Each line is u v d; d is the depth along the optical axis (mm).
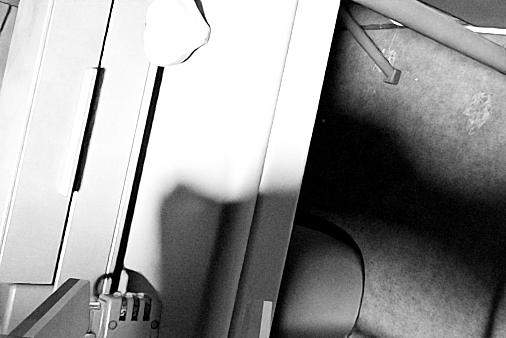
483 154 990
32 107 336
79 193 359
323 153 1317
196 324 313
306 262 1024
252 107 311
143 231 383
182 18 334
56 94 343
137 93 373
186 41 342
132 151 377
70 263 361
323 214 1283
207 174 330
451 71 1073
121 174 374
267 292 334
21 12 390
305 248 1033
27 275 346
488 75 1009
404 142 1134
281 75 318
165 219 361
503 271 926
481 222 972
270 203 328
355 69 1280
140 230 387
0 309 356
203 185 331
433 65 1109
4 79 397
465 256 985
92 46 352
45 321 171
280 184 330
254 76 311
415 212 1080
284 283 1009
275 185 328
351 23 1064
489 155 981
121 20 361
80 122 342
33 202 343
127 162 375
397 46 1192
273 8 311
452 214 1019
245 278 324
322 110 1346
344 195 1241
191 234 333
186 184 347
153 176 385
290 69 325
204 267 316
